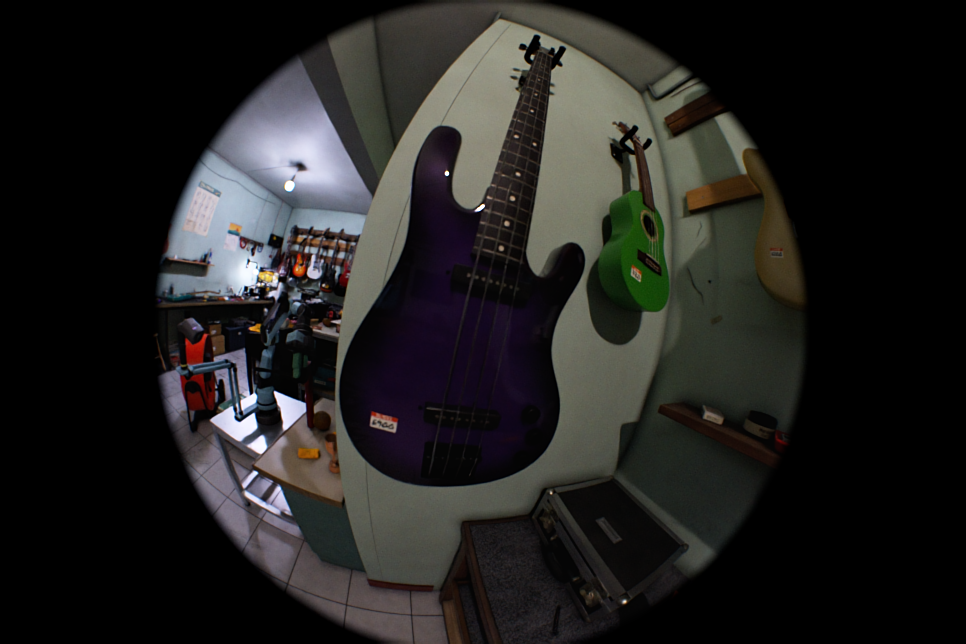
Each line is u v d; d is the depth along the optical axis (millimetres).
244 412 456
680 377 425
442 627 239
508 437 257
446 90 288
